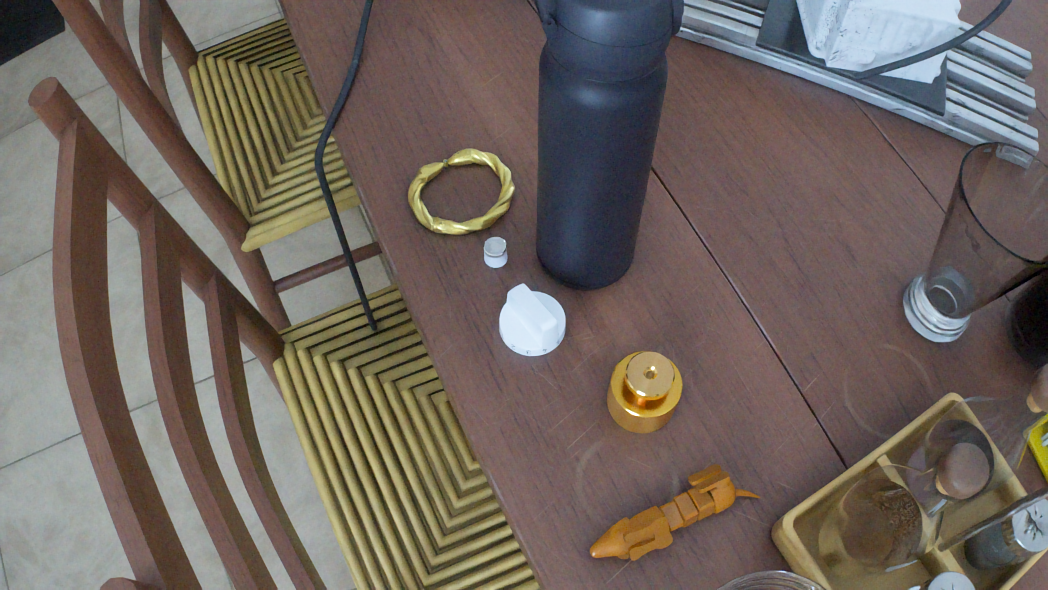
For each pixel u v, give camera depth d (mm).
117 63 645
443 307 549
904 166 617
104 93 1686
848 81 647
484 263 566
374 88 650
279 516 607
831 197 599
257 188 975
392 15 697
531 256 569
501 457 498
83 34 598
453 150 616
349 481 789
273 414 1302
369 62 666
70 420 1284
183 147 777
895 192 603
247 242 942
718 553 467
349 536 767
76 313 412
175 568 369
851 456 496
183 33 1043
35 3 1895
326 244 1468
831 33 605
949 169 618
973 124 612
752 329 542
